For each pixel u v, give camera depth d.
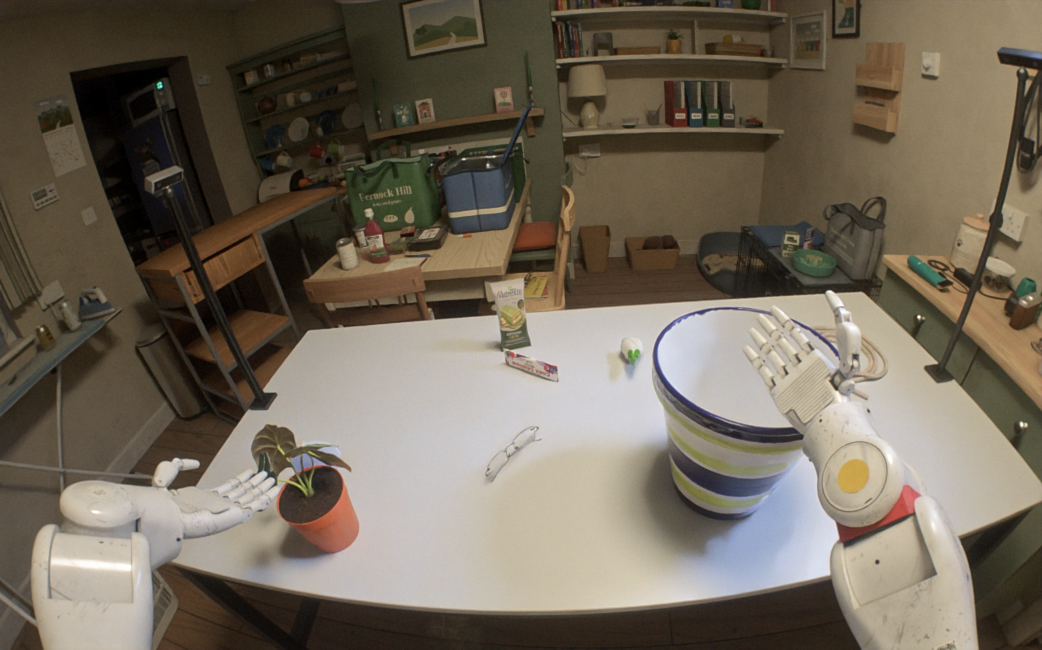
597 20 2.390
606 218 3.180
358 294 1.307
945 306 0.854
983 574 0.634
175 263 1.473
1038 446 0.538
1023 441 0.585
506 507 0.692
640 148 2.863
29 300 1.259
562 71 2.622
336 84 2.746
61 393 1.425
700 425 0.479
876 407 0.742
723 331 0.660
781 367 0.455
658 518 0.637
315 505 0.590
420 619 1.189
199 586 0.682
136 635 0.194
